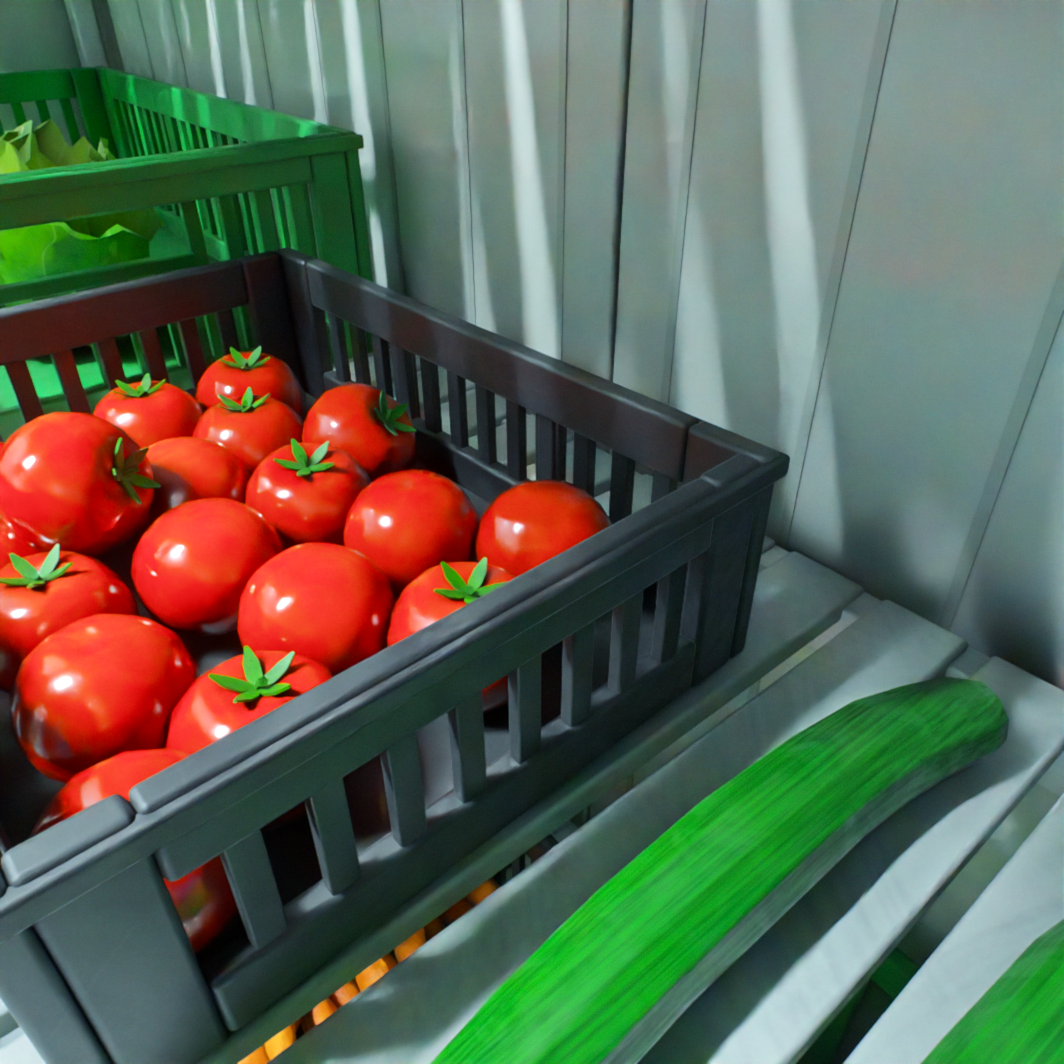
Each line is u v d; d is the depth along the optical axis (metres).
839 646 0.407
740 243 0.448
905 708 0.320
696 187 0.457
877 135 0.373
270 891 0.244
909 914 0.294
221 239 0.884
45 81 0.964
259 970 0.252
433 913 0.304
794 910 0.295
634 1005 0.235
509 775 0.305
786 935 0.287
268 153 0.580
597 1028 0.228
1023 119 0.329
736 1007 0.268
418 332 0.487
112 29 1.016
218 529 0.369
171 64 0.922
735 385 0.486
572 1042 0.224
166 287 0.532
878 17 0.355
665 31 0.436
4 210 0.502
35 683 0.296
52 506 0.354
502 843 0.318
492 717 0.360
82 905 0.197
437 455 0.524
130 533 0.385
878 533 0.449
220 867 0.245
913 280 0.385
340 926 0.271
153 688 0.304
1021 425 0.371
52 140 0.635
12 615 0.336
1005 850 0.461
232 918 0.255
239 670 0.306
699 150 0.447
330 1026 0.264
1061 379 0.353
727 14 0.406
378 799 0.325
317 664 0.315
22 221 0.510
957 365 0.384
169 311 0.540
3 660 0.336
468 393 0.654
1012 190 0.341
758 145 0.419
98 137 1.020
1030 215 0.339
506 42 0.525
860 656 0.401
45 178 0.505
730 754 0.353
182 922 0.238
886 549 0.449
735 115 0.423
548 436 0.439
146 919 0.213
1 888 0.183
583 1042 0.226
